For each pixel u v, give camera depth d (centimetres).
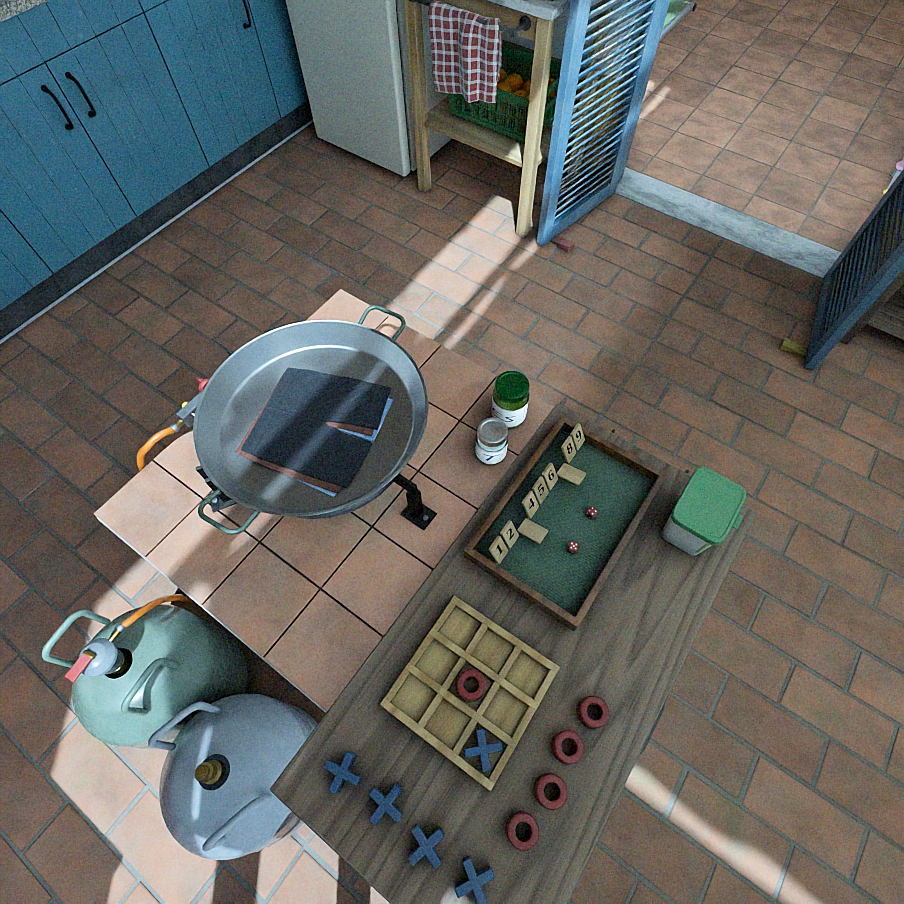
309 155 275.4
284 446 103.9
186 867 136.9
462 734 82.0
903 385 205.5
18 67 175.2
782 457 191.2
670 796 143.5
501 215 252.5
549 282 232.0
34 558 175.5
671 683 87.3
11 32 169.7
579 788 80.6
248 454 103.6
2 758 148.7
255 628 102.1
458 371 130.3
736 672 157.7
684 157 272.3
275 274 235.7
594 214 252.5
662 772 146.0
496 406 116.8
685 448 193.2
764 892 134.0
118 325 222.3
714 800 142.8
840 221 249.1
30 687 157.1
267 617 103.1
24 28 172.0
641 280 232.2
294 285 232.2
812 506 182.3
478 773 79.5
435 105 251.3
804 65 311.9
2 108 177.1
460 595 94.3
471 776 79.5
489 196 259.3
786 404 202.1
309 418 106.9
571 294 228.7
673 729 150.9
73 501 185.0
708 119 287.5
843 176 264.4
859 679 156.6
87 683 115.4
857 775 145.4
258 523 112.1
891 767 146.2
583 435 105.1
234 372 110.2
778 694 154.9
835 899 133.0
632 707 85.7
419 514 111.6
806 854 137.5
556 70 225.7
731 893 133.6
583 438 105.4
